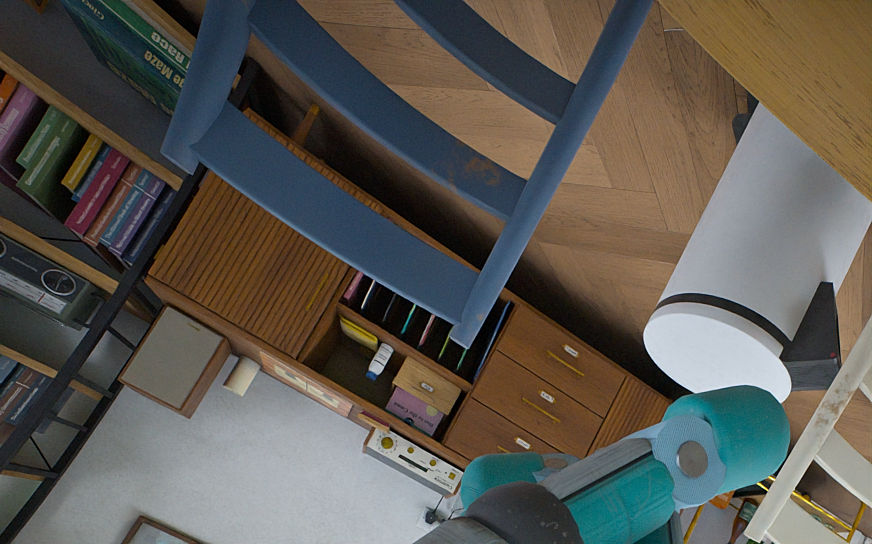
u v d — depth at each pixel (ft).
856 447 8.606
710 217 4.059
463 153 2.625
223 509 8.270
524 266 8.327
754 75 1.687
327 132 7.718
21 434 6.644
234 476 8.304
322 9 6.076
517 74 2.607
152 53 7.175
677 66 4.753
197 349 7.140
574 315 8.891
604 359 8.223
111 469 7.909
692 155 5.397
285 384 8.378
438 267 2.659
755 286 3.749
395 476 8.909
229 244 6.861
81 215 6.938
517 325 7.799
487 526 0.339
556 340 7.953
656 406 8.388
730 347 3.858
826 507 10.998
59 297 7.033
